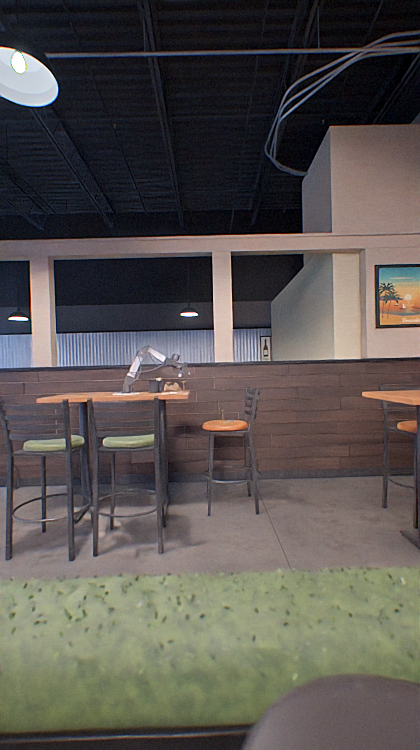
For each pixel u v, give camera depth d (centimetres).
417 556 229.0
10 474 238.7
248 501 333.1
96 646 76.7
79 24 373.5
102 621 82.7
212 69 435.0
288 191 731.0
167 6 358.7
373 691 50.7
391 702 48.9
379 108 503.4
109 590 93.5
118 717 73.3
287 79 448.3
